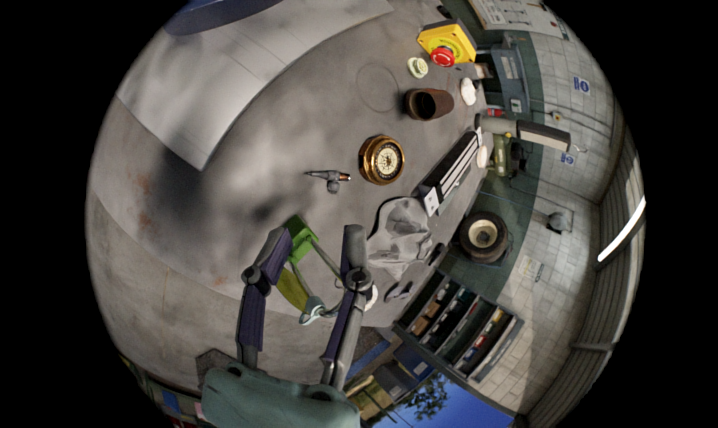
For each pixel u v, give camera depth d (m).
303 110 0.146
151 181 0.070
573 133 0.911
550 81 0.714
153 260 0.470
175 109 0.060
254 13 0.051
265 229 0.166
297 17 0.080
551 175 1.796
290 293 0.108
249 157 0.133
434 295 2.244
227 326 0.902
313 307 0.098
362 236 0.098
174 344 0.550
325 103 0.156
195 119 0.078
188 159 0.087
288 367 1.442
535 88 1.007
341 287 0.259
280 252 0.096
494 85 1.503
